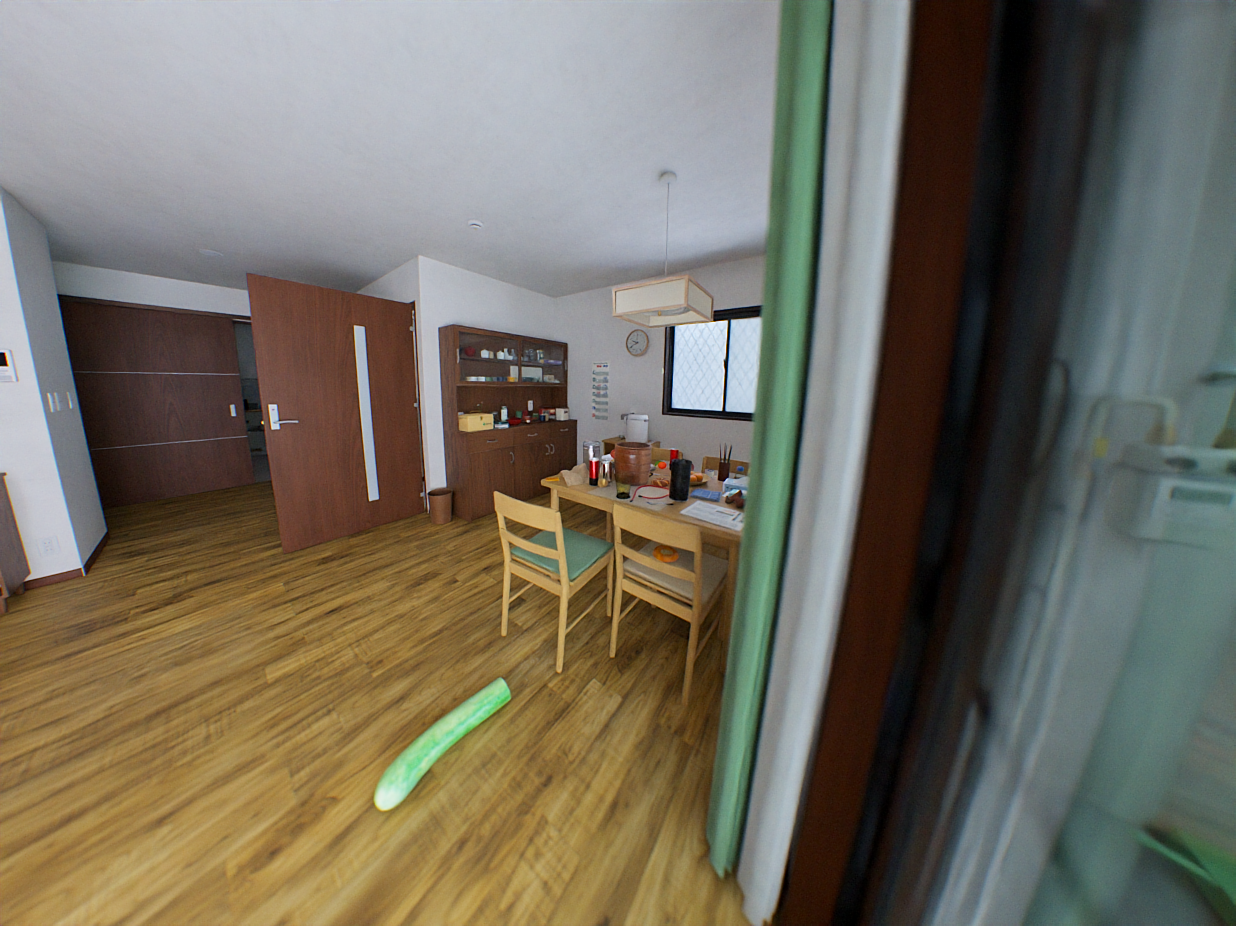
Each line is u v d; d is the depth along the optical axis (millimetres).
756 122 1228
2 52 887
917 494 458
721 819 724
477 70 1031
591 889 725
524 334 3633
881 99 410
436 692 1230
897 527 476
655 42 936
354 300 2386
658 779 956
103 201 1703
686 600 1238
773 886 641
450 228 2158
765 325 597
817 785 580
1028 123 291
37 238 1848
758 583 619
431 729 1012
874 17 405
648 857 782
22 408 1627
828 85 515
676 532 1127
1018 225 299
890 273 454
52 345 1885
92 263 2598
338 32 897
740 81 1055
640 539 2580
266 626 1523
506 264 2838
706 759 1012
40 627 1422
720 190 1691
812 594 529
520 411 3575
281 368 2083
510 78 1062
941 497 435
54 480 1729
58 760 911
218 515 2791
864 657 517
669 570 1182
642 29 899
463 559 2224
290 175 1551
